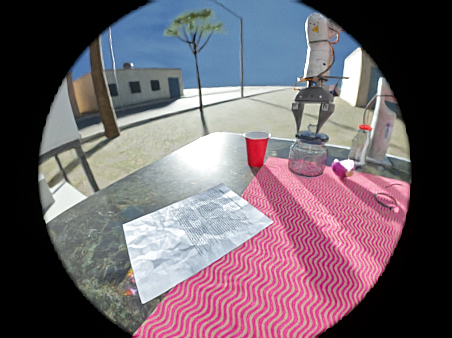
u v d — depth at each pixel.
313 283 0.241
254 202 0.431
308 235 0.328
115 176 2.213
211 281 0.258
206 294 0.239
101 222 0.383
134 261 0.291
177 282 0.256
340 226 0.340
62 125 0.860
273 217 0.380
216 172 0.588
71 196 1.400
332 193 0.446
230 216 0.389
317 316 0.196
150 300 0.230
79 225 0.372
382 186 0.456
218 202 0.439
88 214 0.409
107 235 0.347
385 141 0.557
